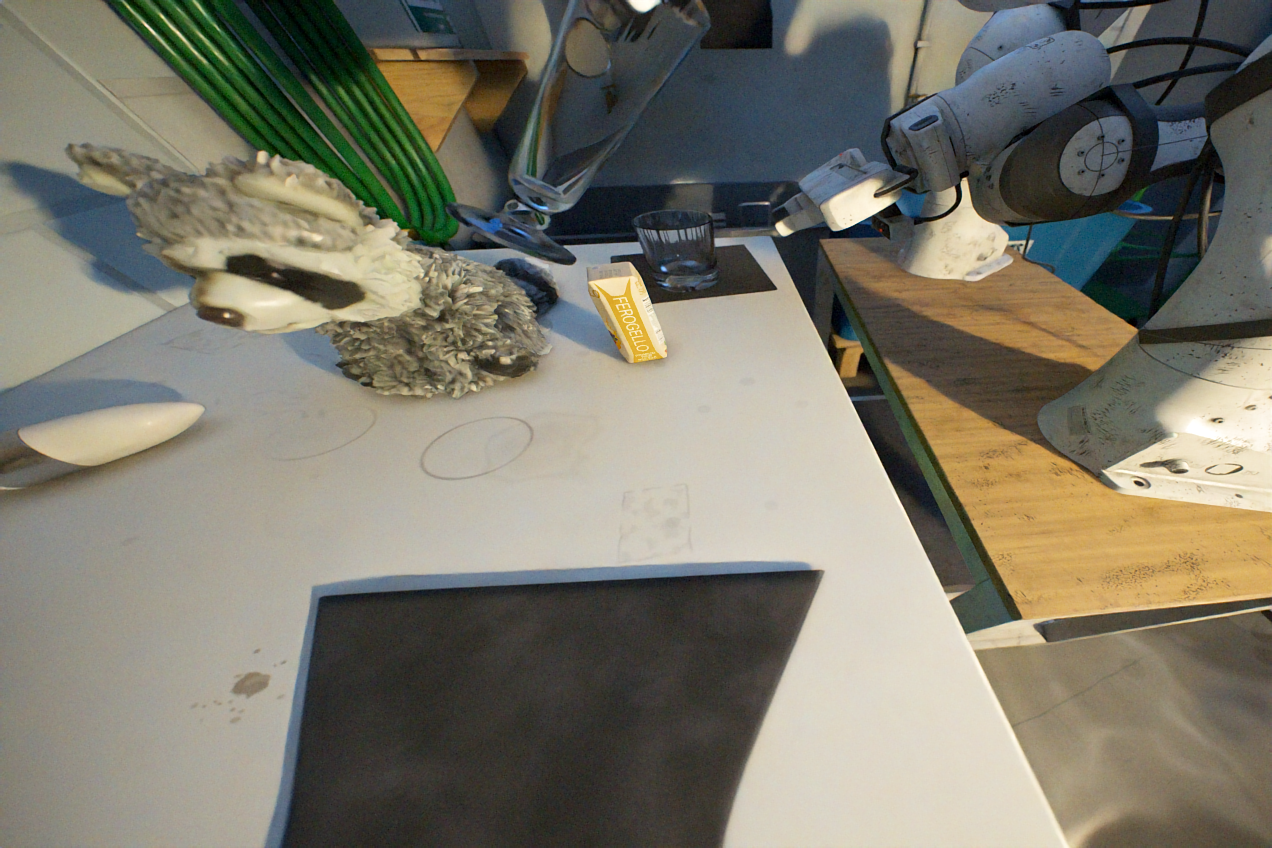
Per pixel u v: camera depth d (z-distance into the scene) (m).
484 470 0.280
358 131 0.720
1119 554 0.325
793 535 0.241
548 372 0.367
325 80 0.663
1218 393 0.298
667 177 1.449
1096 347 0.557
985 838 0.148
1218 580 0.309
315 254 0.217
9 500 0.261
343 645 0.191
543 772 0.157
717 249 0.600
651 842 0.143
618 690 0.177
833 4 1.136
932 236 0.688
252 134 0.545
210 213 0.195
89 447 0.265
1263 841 0.688
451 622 0.198
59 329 0.382
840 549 0.234
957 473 0.388
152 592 0.216
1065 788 0.738
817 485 0.270
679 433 0.307
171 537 0.241
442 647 0.189
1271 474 0.343
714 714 0.171
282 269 0.215
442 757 0.160
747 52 1.196
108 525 0.247
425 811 0.148
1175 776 0.750
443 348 0.312
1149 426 0.334
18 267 0.366
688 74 1.219
